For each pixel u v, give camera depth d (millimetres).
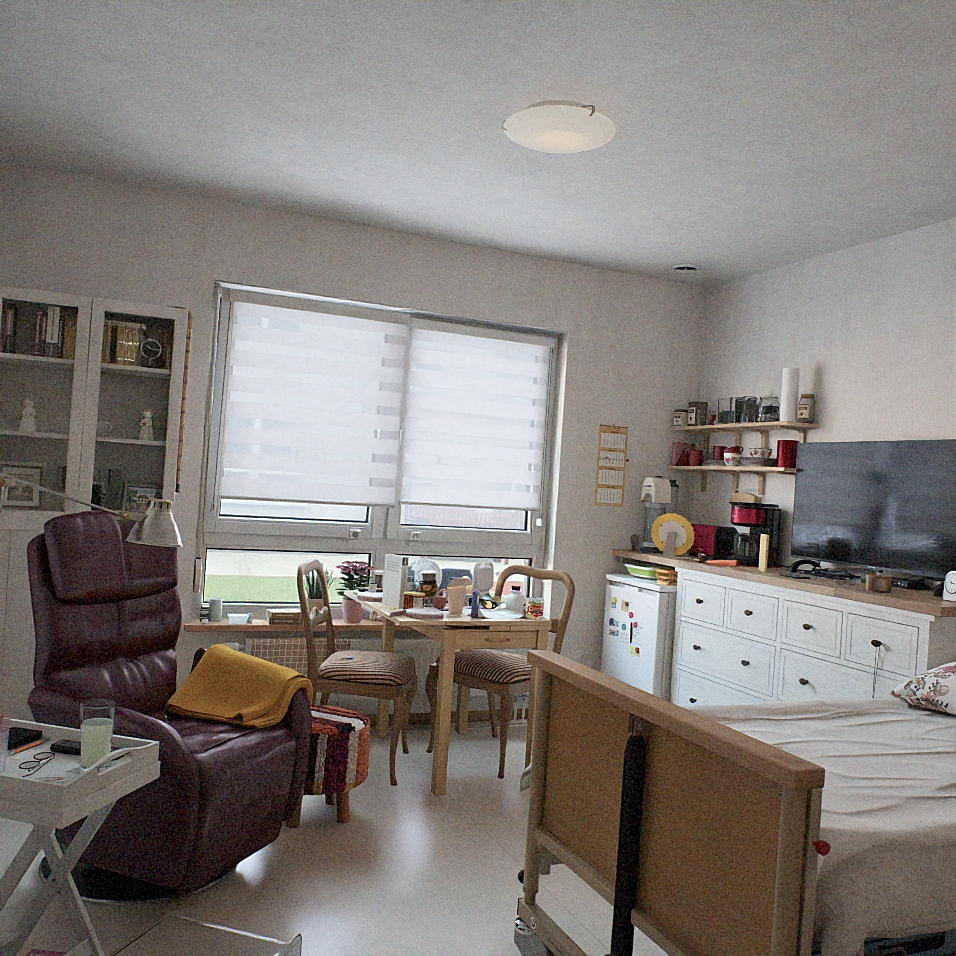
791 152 3257
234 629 4314
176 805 2441
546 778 2388
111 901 2582
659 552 5080
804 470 4379
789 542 4649
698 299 5425
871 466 3995
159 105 3210
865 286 4284
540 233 4527
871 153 3212
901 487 3836
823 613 3683
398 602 3932
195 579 4284
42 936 2386
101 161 3857
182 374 3951
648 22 2424
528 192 3907
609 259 4943
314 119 3251
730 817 1701
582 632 5146
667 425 5352
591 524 5157
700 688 4396
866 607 3473
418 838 3229
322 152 3583
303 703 3044
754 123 3029
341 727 3270
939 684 2750
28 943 2346
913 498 3775
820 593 3695
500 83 2859
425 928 2579
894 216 3884
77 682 2743
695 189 3723
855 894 1543
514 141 3194
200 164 3818
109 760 1947
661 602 4634
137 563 2997
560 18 2435
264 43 2690
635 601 4830
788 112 2924
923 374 3943
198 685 3085
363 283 4598
